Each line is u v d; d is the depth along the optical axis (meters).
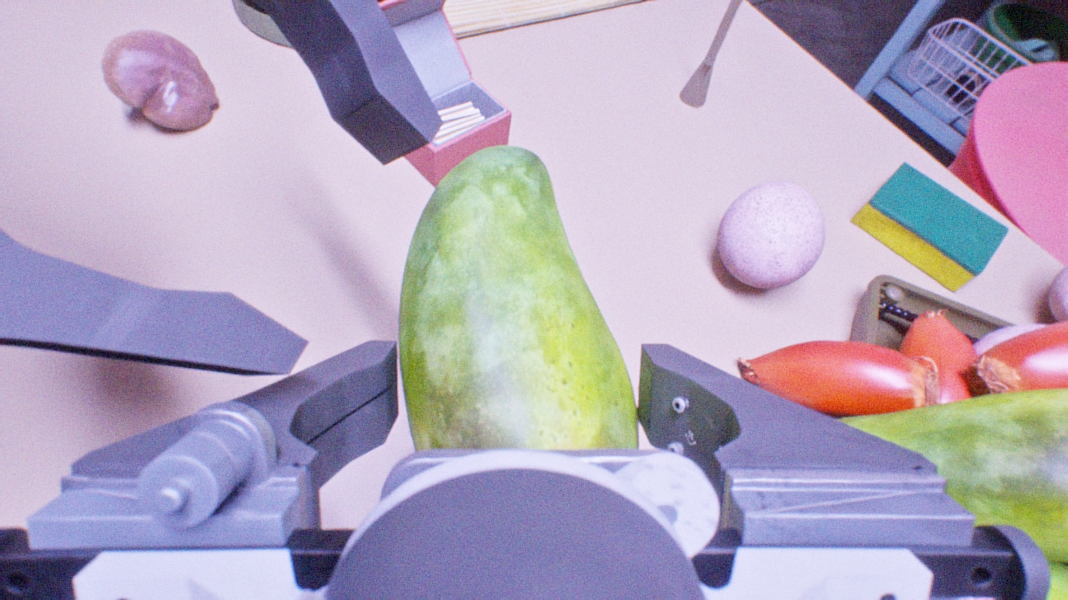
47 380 0.273
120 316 0.109
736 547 0.101
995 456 0.218
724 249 0.343
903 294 0.351
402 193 0.364
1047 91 0.817
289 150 0.369
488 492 0.073
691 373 0.161
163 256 0.316
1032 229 0.666
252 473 0.105
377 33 0.157
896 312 0.347
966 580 0.103
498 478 0.076
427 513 0.072
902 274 0.392
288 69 0.408
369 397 0.163
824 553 0.099
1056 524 0.206
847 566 0.096
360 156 0.375
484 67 0.442
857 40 2.019
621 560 0.065
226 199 0.342
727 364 0.334
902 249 0.398
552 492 0.074
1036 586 0.100
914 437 0.239
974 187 0.764
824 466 0.113
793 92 0.485
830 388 0.285
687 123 0.443
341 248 0.336
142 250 0.316
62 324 0.103
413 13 0.351
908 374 0.273
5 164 0.332
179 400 0.277
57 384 0.273
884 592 0.096
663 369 0.166
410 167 0.377
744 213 0.333
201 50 0.404
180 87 0.350
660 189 0.401
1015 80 0.830
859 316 0.355
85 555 0.096
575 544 0.064
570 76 0.452
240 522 0.098
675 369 0.164
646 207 0.390
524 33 0.472
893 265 0.396
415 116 0.163
